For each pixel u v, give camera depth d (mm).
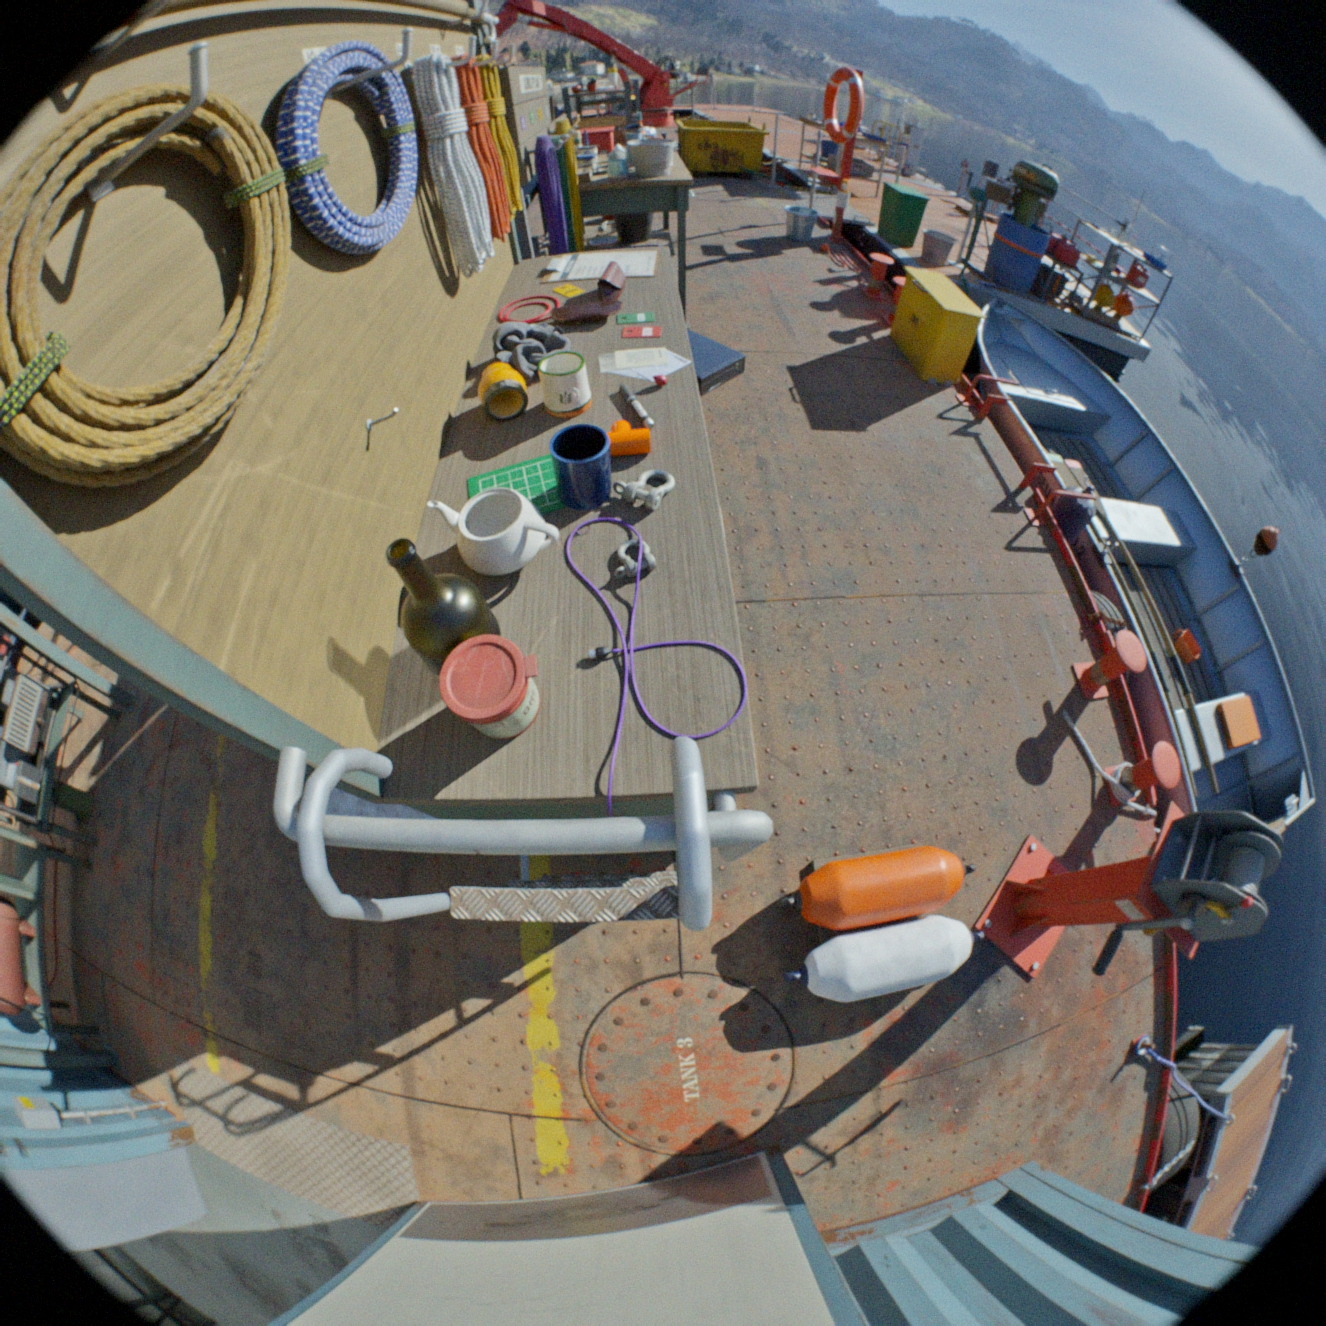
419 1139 924
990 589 1648
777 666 1537
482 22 473
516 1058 1065
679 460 810
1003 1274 346
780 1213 614
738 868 1289
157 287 188
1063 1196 526
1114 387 2554
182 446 253
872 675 1516
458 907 558
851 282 2754
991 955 1128
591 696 636
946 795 1345
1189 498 2167
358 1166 843
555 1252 579
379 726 620
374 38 257
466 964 1178
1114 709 1426
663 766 596
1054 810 1296
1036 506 1837
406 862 1299
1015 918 1156
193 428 249
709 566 715
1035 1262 329
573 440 728
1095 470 2711
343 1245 651
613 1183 893
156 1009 973
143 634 237
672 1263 510
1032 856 1230
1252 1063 687
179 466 272
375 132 396
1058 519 1841
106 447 171
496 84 633
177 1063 886
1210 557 2051
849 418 2045
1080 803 1295
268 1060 978
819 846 1305
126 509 222
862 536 1749
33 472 128
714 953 1193
